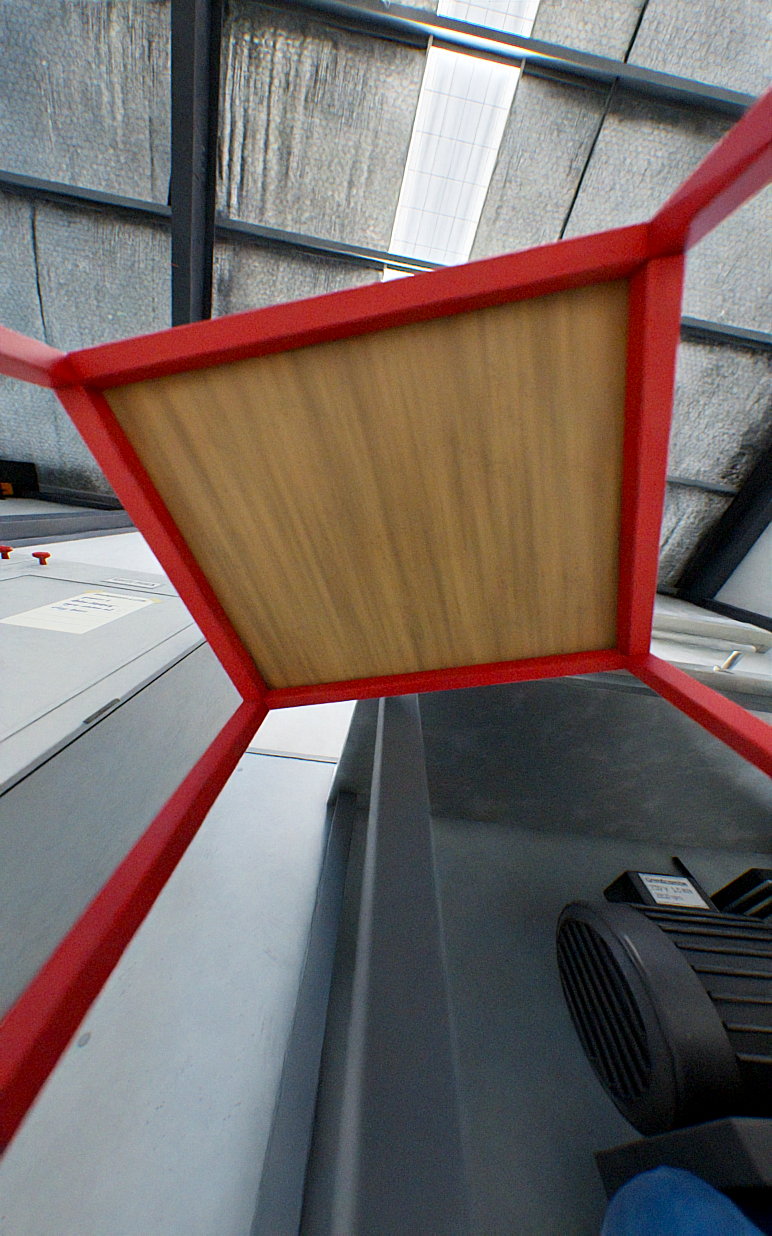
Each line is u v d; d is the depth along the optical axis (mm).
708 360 3548
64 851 433
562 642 362
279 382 259
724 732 242
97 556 2215
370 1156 118
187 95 2507
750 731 229
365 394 261
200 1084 391
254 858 630
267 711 378
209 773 275
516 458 280
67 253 3229
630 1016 320
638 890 439
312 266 3275
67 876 452
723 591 4095
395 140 2904
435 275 212
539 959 555
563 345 245
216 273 3293
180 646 616
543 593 336
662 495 270
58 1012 148
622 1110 307
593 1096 429
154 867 207
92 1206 319
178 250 2871
